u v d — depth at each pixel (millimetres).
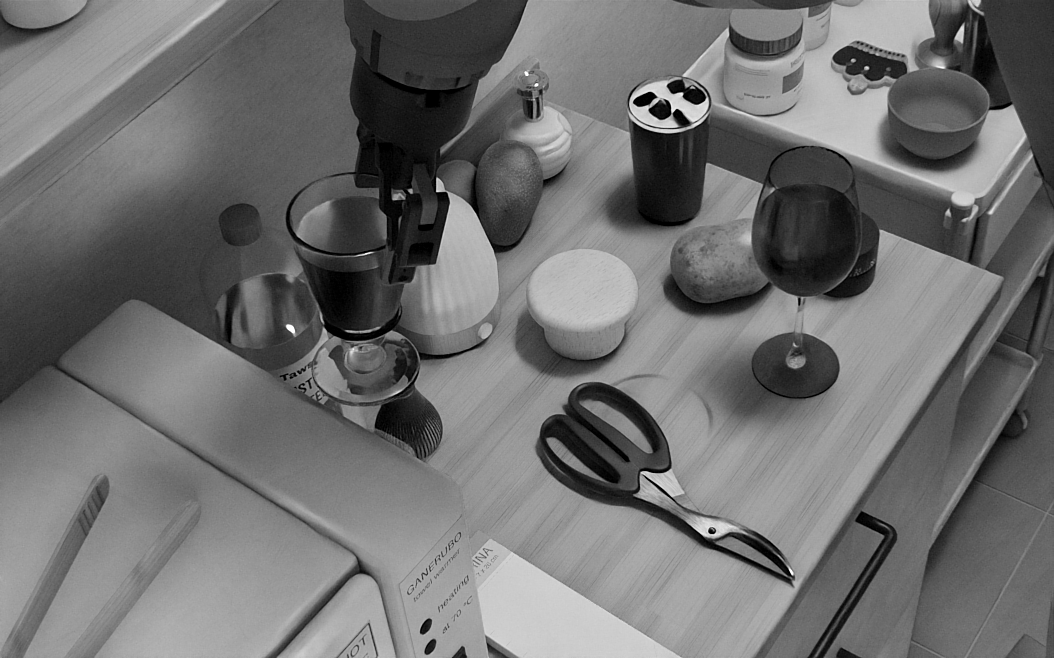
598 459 1285
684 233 1405
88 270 1180
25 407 1019
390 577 926
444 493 948
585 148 1570
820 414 1318
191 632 893
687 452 1301
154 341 1050
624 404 1330
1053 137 548
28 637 893
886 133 1673
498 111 1563
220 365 1031
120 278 1214
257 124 1282
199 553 930
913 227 1635
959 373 1481
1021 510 2296
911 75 1648
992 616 2180
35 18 870
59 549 915
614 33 1747
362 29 866
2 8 874
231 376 1023
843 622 1275
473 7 826
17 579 927
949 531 2281
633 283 1358
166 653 885
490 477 1299
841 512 1249
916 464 1476
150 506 957
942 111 1667
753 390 1341
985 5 530
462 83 887
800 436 1304
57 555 913
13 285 1121
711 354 1372
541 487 1288
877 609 1593
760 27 1651
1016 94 549
